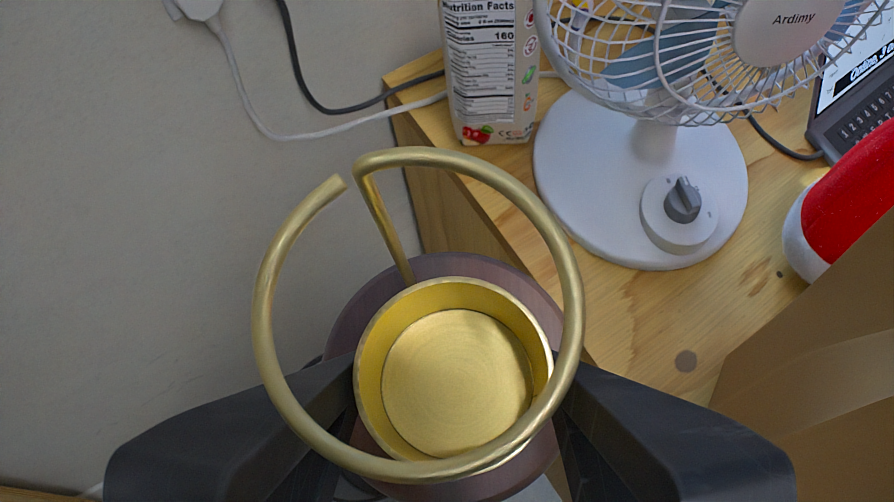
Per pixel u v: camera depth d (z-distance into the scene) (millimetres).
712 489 65
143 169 537
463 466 71
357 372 125
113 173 517
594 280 470
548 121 526
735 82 545
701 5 332
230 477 70
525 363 152
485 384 151
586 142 497
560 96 557
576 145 500
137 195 558
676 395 419
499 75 444
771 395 277
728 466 67
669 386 423
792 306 306
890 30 470
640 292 461
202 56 476
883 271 208
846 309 232
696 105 304
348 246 866
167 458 72
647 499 75
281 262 83
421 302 142
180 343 823
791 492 63
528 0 376
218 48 479
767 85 359
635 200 466
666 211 446
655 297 457
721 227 458
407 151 85
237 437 83
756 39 250
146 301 701
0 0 324
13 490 813
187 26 443
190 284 727
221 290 776
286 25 474
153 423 982
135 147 510
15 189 455
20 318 582
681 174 463
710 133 493
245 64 510
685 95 395
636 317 452
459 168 84
